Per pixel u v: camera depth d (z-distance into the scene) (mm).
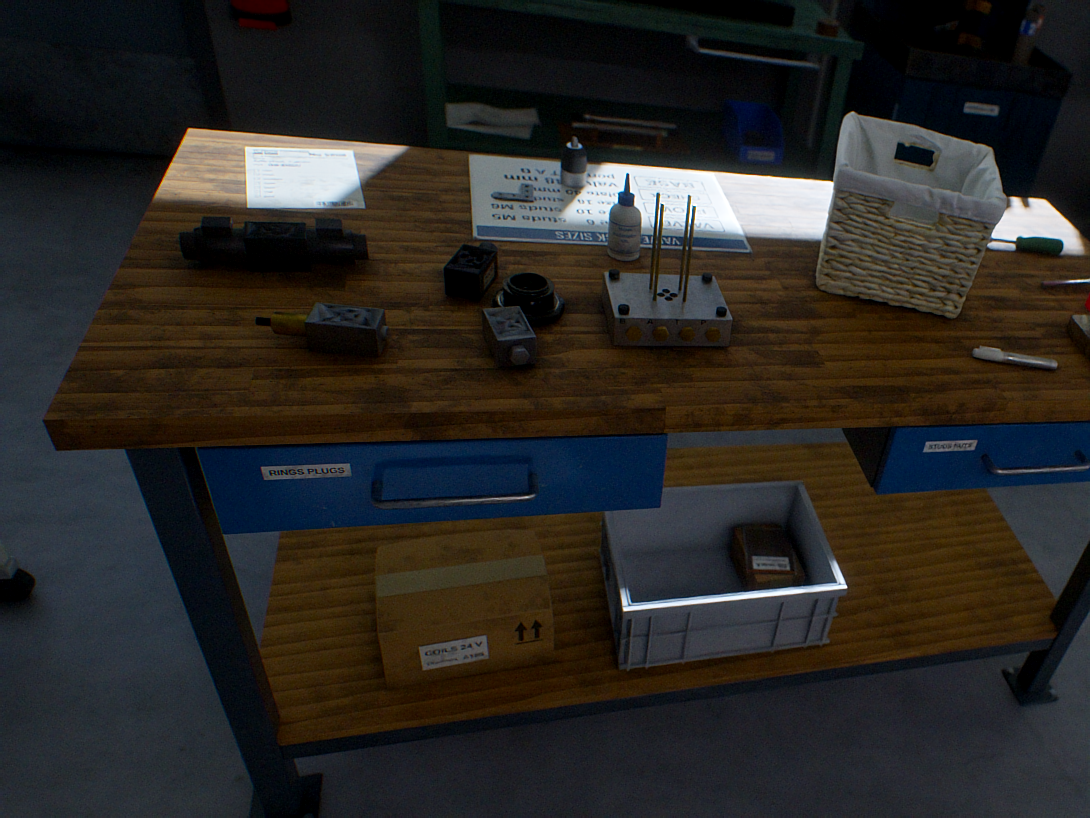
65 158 2838
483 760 1620
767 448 2142
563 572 1712
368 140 3012
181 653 1650
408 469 1086
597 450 1159
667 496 1704
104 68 2760
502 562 1516
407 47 2870
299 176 1350
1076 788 1855
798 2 3061
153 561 1786
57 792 1424
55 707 1525
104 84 2786
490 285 1232
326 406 981
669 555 1799
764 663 1651
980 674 2035
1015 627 1865
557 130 2809
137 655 1628
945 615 1847
